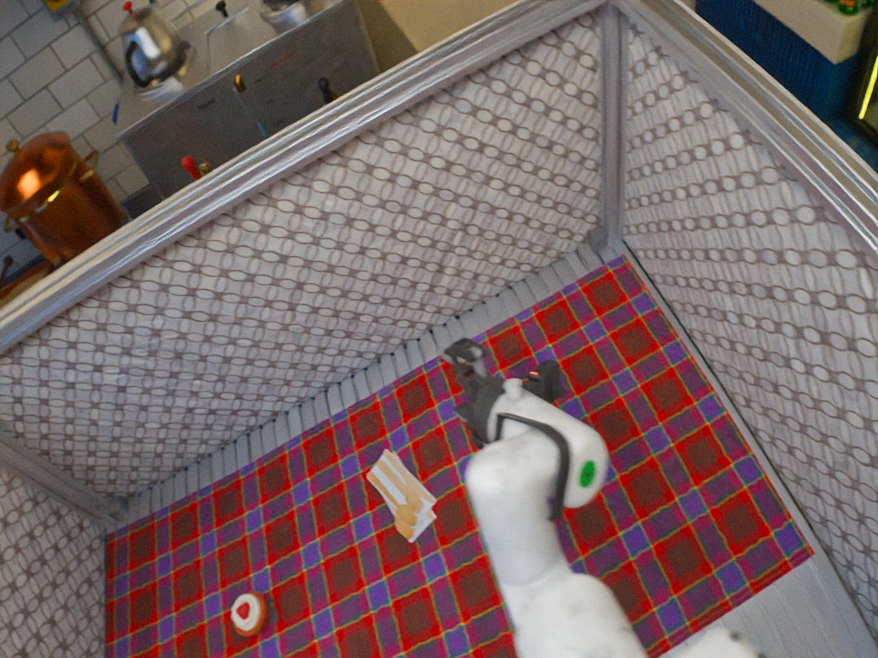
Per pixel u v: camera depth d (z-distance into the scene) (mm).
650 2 761
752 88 625
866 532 718
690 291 1038
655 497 974
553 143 1065
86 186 1291
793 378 794
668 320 1139
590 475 541
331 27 1165
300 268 1041
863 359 626
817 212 625
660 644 857
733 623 839
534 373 697
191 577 1153
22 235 1511
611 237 1254
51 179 1197
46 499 1125
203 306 1015
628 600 904
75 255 1313
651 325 1145
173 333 1030
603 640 348
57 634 1013
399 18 1604
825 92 1426
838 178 531
